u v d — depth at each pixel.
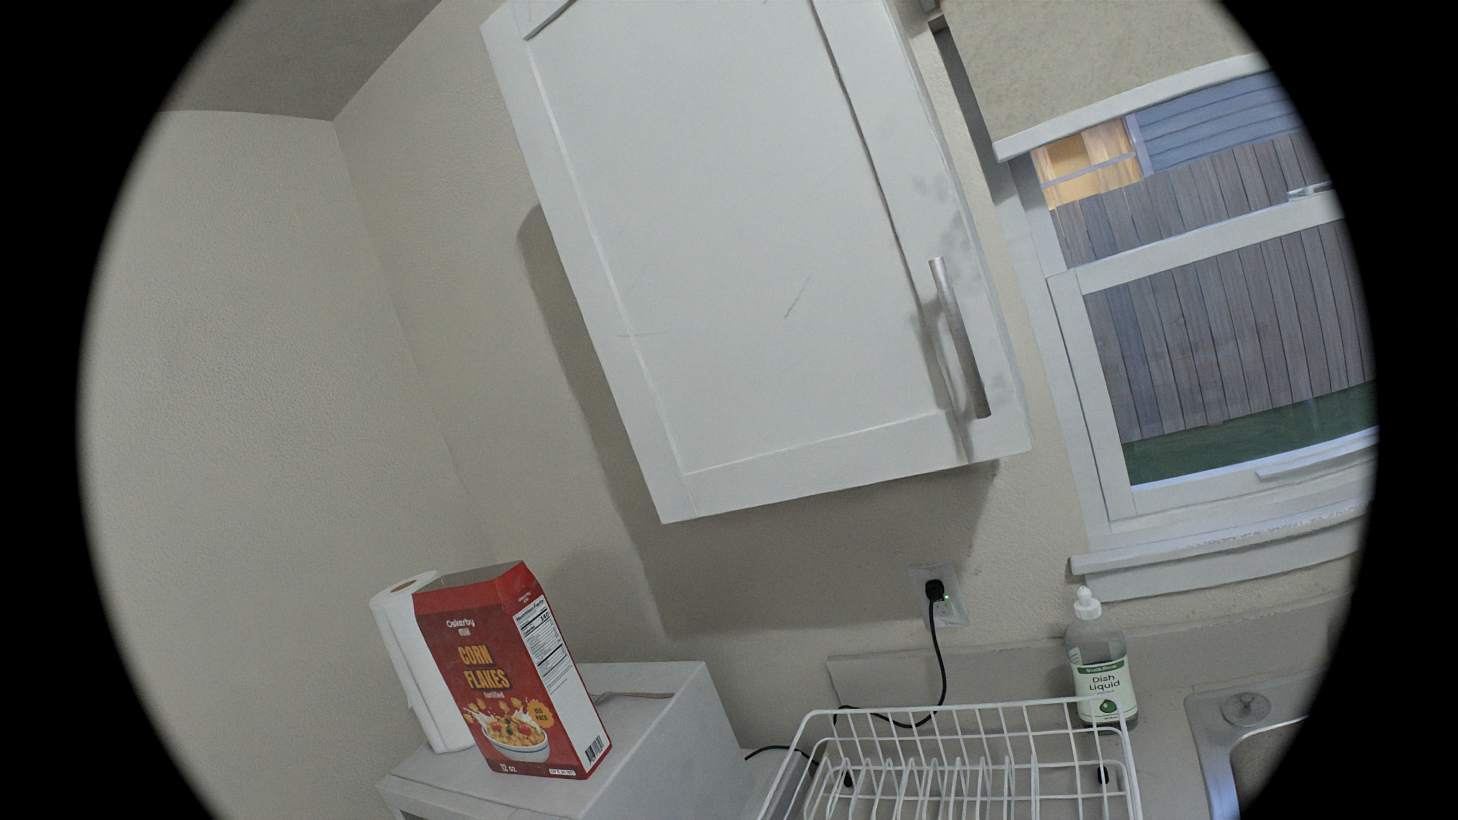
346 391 1.138
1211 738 0.613
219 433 0.911
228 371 0.946
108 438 0.745
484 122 1.028
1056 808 0.629
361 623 1.048
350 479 1.103
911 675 0.906
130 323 0.805
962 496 0.825
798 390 0.572
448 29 1.011
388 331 1.253
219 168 0.982
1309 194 0.574
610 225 0.618
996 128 0.668
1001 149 0.665
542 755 0.707
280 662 0.904
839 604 0.964
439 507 1.260
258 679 0.865
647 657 1.205
